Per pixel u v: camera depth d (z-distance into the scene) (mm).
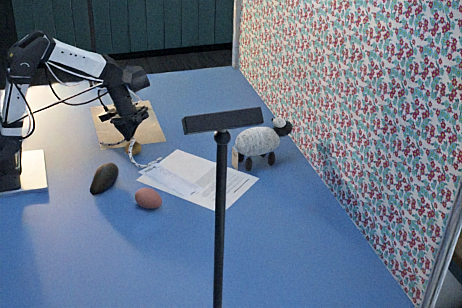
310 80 1890
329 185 1875
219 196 1082
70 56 1736
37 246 1630
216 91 2387
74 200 1799
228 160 1996
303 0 1845
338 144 1772
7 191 1800
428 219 1383
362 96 1591
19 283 1516
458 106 1217
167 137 2100
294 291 1525
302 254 1638
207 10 4323
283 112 2151
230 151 2040
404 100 1404
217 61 4419
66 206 1775
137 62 4368
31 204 1777
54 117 2189
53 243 1642
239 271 1578
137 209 1774
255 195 1846
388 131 1494
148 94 2351
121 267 1576
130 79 1843
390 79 1447
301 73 1947
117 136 2096
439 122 1288
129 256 1611
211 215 1762
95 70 1784
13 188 1802
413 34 1327
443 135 1281
